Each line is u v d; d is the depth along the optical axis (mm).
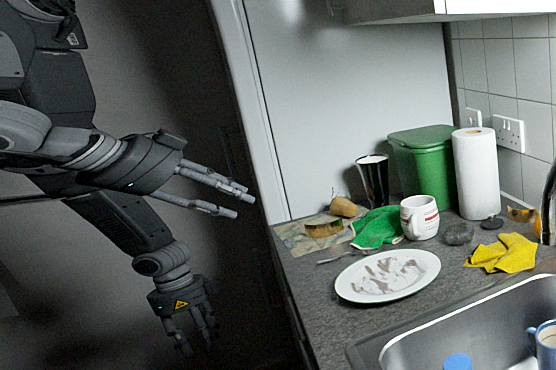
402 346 729
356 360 671
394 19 922
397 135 1245
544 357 800
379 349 696
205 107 1522
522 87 1126
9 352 1475
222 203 1611
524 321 876
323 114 1235
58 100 1047
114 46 1393
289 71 1162
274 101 1155
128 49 1405
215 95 1531
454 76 1440
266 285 1681
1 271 1385
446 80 1430
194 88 1495
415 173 1186
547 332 861
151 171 788
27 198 1347
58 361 1517
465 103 1405
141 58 1419
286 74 1159
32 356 1494
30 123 734
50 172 1074
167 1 1425
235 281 1689
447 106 1450
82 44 1064
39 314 1470
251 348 1775
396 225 1096
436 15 775
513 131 1189
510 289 845
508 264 906
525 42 1074
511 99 1180
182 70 1469
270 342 1813
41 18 1004
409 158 1188
